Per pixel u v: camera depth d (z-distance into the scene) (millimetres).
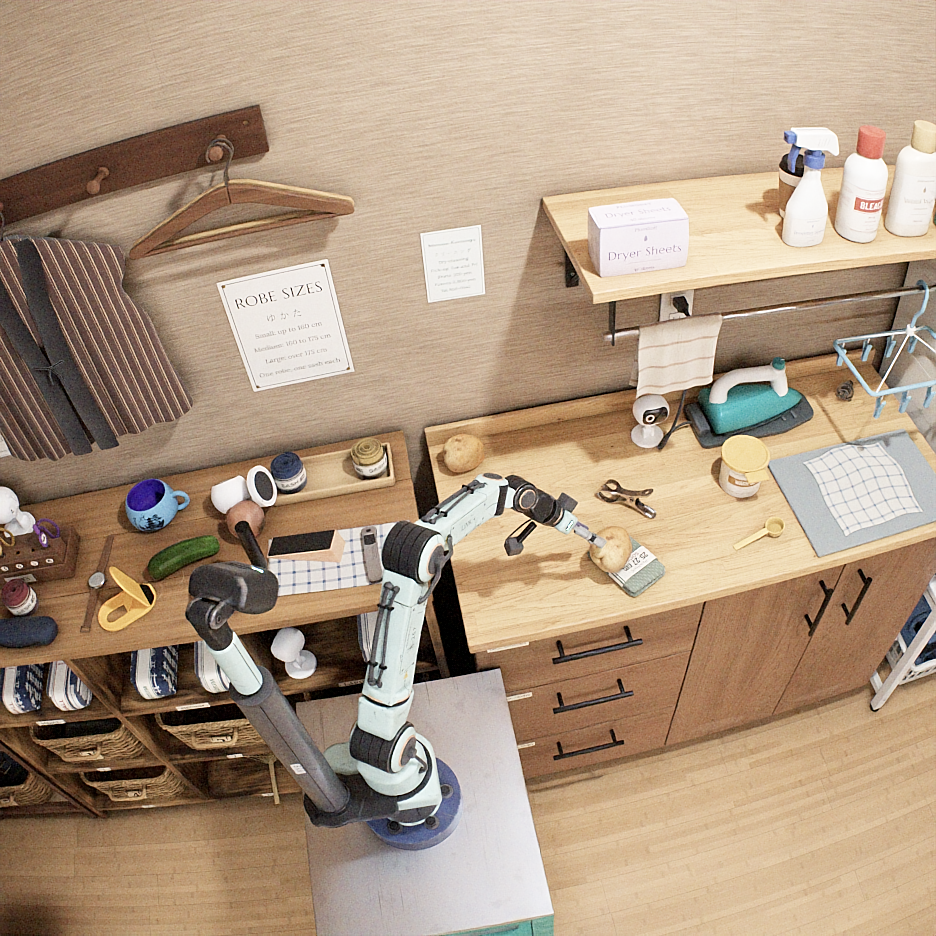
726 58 1197
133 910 1802
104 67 1031
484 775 1322
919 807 1796
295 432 1640
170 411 1446
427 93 1178
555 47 1152
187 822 1990
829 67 1222
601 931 1716
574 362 1637
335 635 1671
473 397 1659
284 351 1488
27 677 1559
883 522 1440
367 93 1160
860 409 1663
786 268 1164
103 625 1392
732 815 1884
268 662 1589
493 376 1627
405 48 1117
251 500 1522
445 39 1116
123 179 1158
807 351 1727
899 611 1703
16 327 1218
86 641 1372
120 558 1503
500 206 1351
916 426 1668
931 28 1168
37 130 1073
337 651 1643
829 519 1461
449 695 1437
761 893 1723
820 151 1078
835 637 1714
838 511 1470
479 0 1077
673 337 1297
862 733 1981
